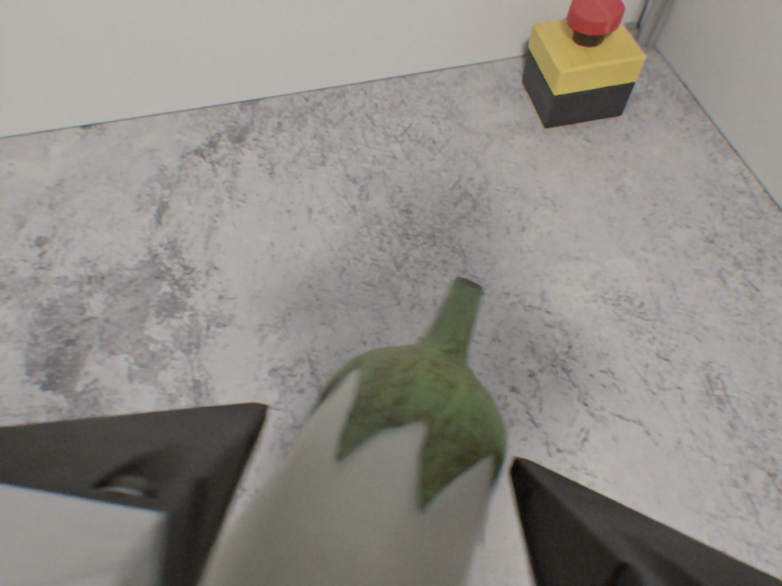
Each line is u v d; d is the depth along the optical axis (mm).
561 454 278
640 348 308
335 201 389
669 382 296
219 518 92
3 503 50
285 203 391
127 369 324
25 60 400
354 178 401
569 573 86
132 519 52
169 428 86
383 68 455
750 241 344
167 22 392
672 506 262
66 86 423
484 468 111
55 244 384
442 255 355
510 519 263
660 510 261
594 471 273
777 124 347
